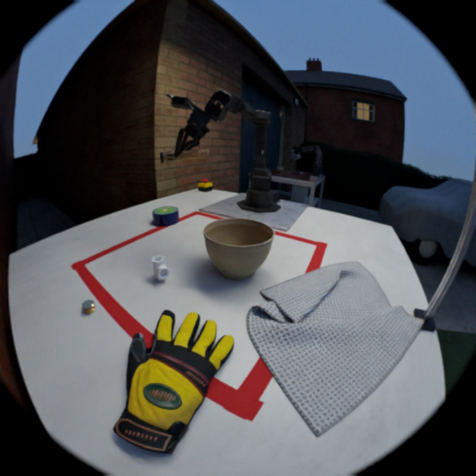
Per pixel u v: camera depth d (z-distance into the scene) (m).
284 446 0.121
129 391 0.165
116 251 0.535
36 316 0.246
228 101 0.447
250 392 0.202
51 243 0.541
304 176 2.727
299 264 0.507
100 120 1.420
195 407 0.165
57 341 0.217
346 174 4.081
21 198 4.486
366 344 0.247
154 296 0.377
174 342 0.251
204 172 1.649
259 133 0.793
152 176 1.237
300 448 0.114
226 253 0.384
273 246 0.601
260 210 0.870
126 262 0.486
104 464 0.061
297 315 0.317
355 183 4.023
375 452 0.067
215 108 0.459
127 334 0.278
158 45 0.849
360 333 0.266
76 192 2.294
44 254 0.467
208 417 0.165
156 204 0.998
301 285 0.414
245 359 0.255
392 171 3.420
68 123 1.960
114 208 1.681
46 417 0.081
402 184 3.369
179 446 0.120
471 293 0.929
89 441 0.085
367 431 0.106
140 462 0.085
